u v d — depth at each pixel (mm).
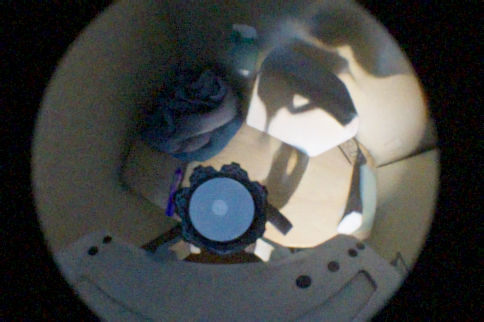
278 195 253
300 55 131
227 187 66
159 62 204
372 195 267
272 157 273
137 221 341
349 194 264
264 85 142
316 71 116
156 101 185
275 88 138
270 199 250
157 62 197
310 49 144
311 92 115
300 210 247
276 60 111
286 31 122
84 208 84
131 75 143
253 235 54
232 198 63
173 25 118
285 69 110
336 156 291
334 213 248
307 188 261
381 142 216
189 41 201
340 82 121
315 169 274
